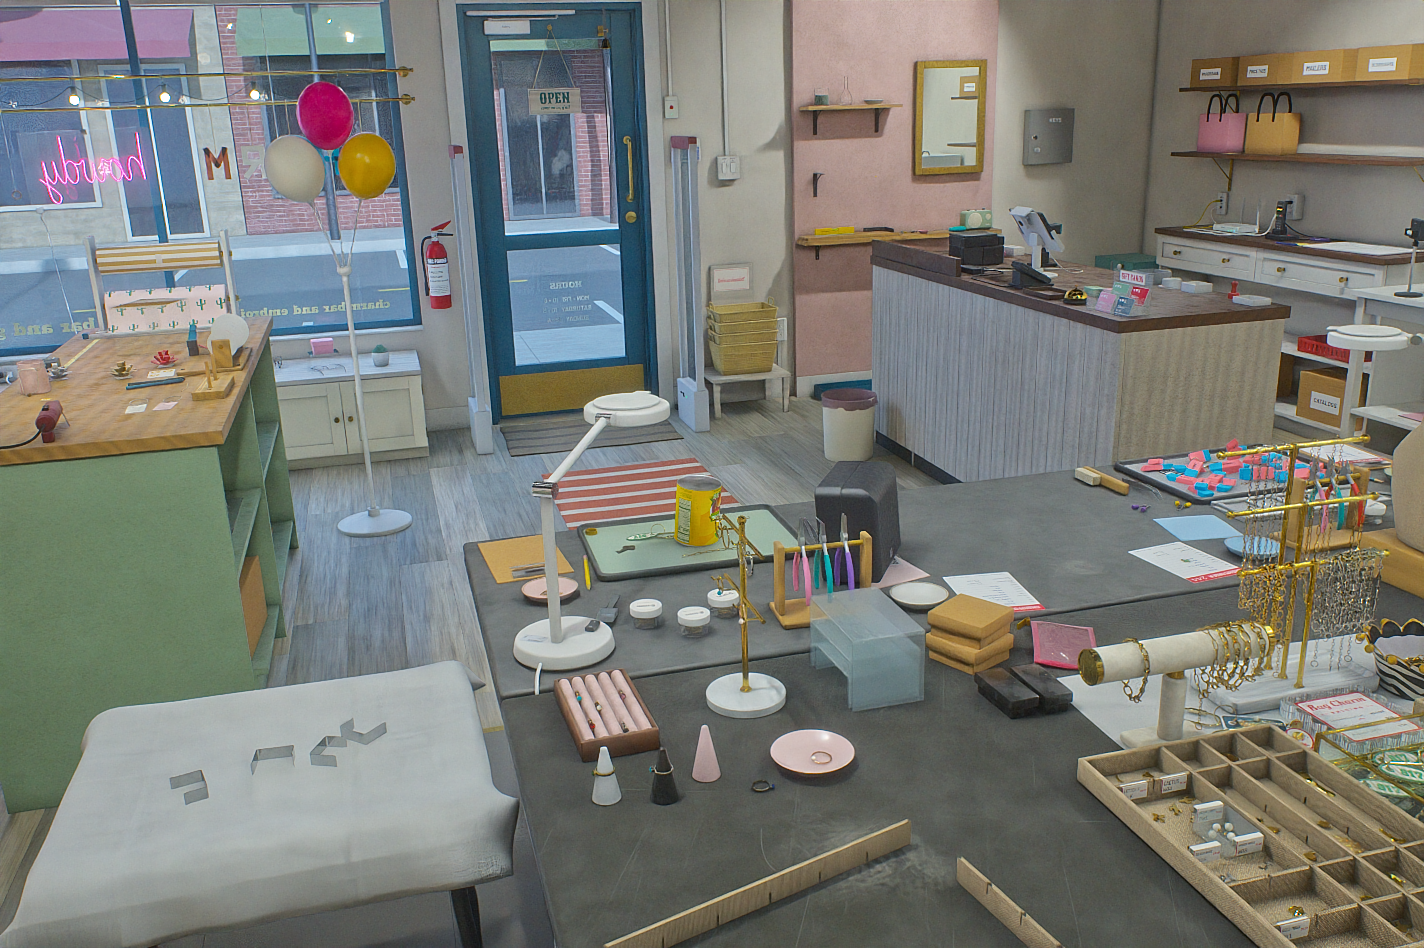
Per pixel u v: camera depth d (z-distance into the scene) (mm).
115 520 2827
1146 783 1236
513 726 1453
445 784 1660
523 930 2469
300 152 4302
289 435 5705
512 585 1887
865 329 6888
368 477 4897
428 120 5987
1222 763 1275
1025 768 1324
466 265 5669
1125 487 2202
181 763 1744
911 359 5358
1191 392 3948
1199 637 1317
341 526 4901
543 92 6149
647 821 1250
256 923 1530
